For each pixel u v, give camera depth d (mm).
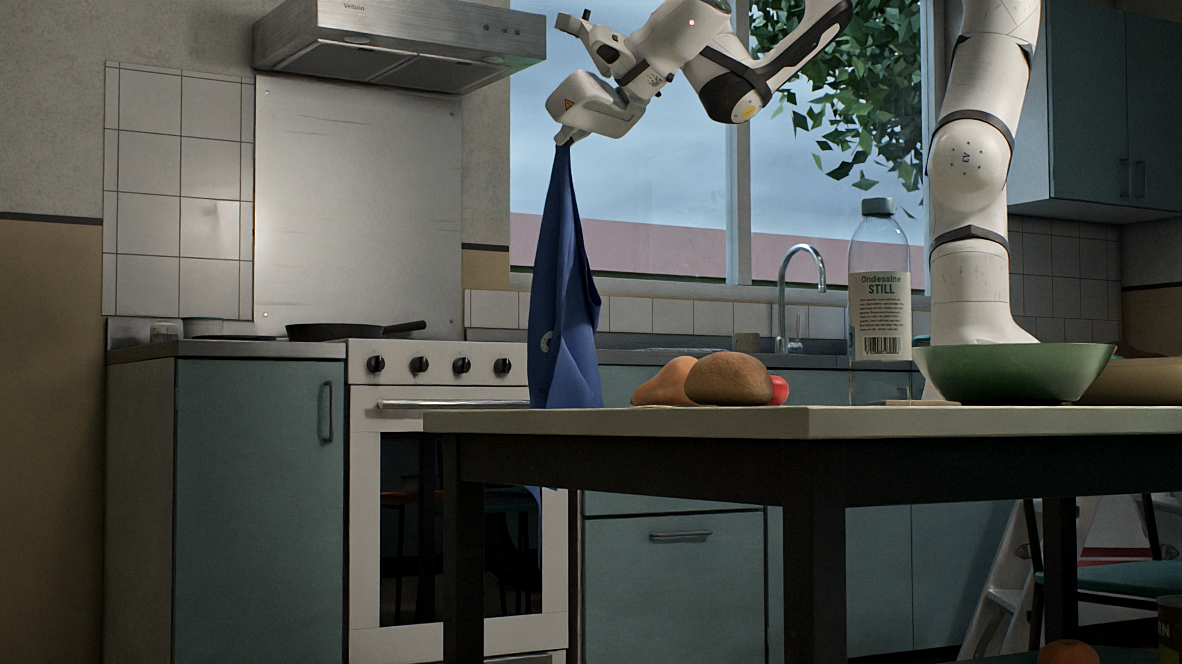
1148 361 1721
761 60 2066
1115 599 2404
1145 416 1405
